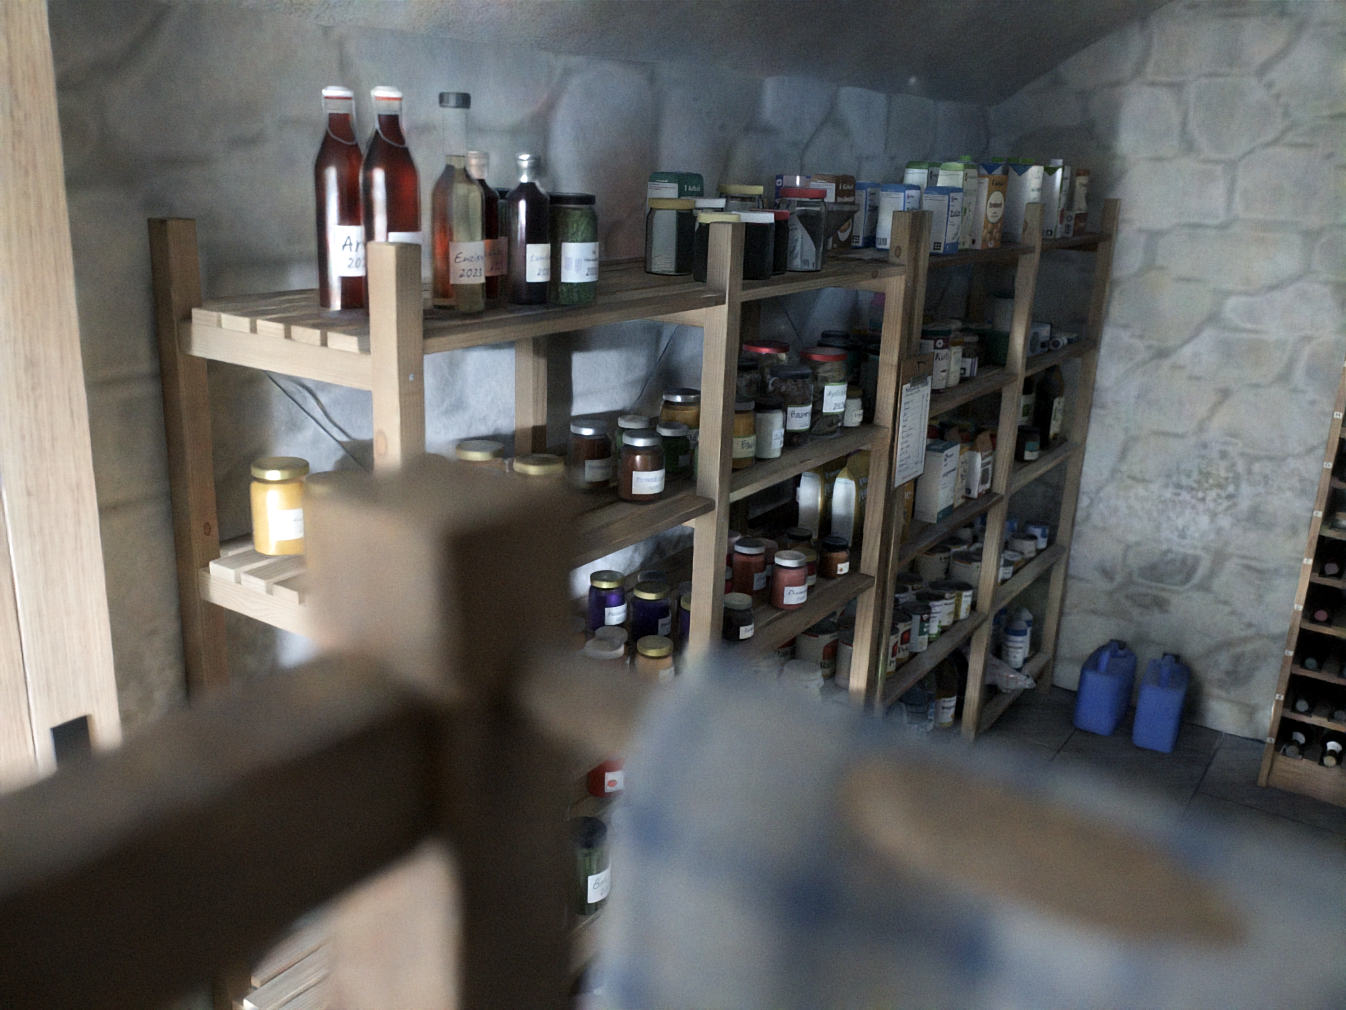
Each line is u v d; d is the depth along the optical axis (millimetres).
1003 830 198
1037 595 4033
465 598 242
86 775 208
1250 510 3605
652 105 2271
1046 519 3960
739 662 233
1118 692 3678
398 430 1277
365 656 255
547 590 264
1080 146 3646
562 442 2229
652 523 1748
